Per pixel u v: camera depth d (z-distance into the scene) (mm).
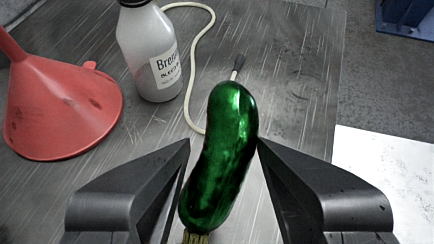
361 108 1473
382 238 67
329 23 473
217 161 128
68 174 314
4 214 289
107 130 338
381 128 1399
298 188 85
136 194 75
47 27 469
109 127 341
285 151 112
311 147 333
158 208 111
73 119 311
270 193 123
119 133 346
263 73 405
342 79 1596
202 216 123
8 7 462
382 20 1883
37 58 287
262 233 277
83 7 503
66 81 305
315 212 73
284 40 447
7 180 310
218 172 126
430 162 387
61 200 297
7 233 278
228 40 448
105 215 71
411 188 365
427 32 1812
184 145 132
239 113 131
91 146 329
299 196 85
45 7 503
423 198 358
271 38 450
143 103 373
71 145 317
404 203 354
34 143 309
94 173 315
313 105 370
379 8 1969
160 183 96
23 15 492
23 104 290
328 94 381
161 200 114
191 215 124
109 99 349
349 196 70
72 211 72
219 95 136
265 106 369
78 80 319
